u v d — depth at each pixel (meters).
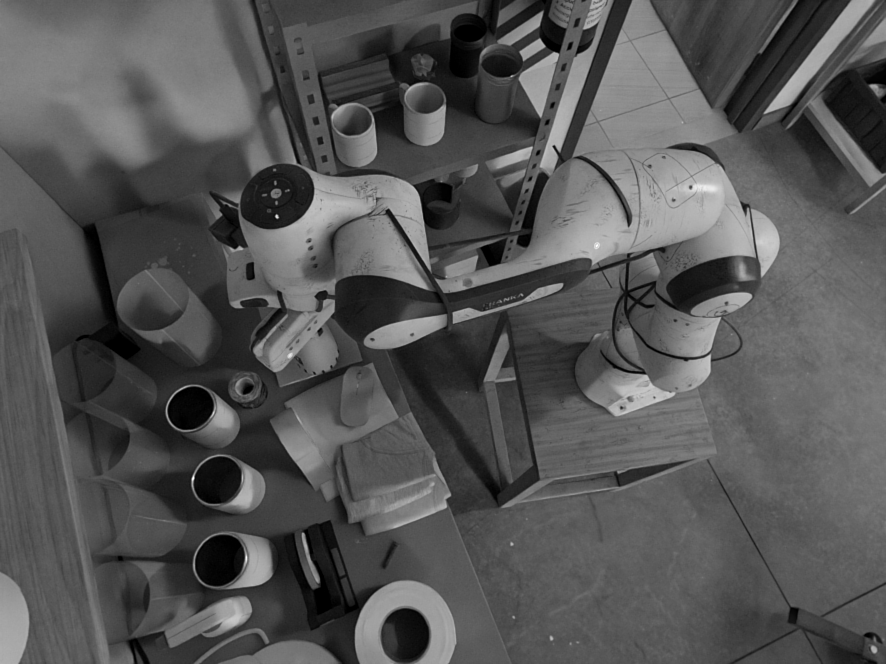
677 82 2.581
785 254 2.298
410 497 1.067
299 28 0.832
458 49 1.286
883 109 2.154
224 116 1.351
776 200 2.385
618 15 1.562
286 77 1.313
